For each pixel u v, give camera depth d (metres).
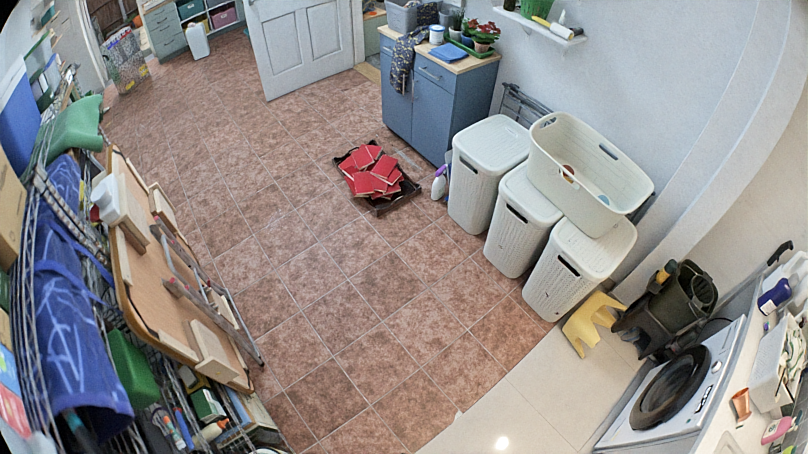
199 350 0.977
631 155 1.569
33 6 0.940
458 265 2.103
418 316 1.912
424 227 2.248
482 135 1.862
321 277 2.026
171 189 2.389
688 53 1.024
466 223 2.178
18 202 0.352
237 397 1.244
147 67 3.467
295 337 1.812
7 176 0.307
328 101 2.999
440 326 1.882
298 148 2.639
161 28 3.297
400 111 2.433
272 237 2.169
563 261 1.725
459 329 1.875
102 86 3.470
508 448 1.507
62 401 0.281
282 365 1.718
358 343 1.813
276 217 2.259
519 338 1.847
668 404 1.058
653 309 1.538
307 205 2.322
